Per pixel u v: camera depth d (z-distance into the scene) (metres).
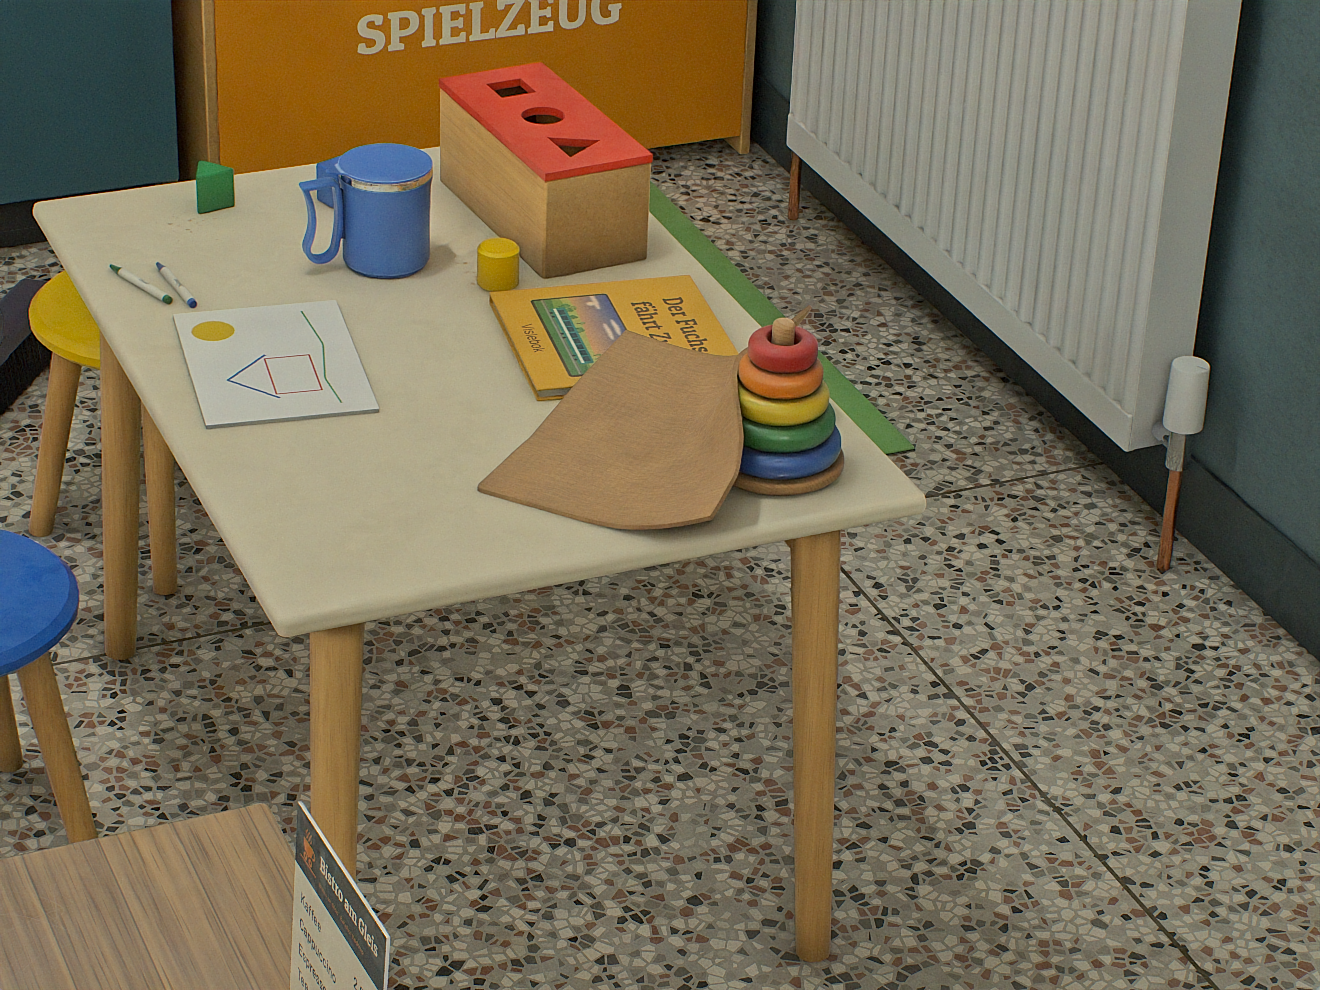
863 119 3.867
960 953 2.844
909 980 2.807
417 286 2.864
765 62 4.345
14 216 4.017
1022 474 3.615
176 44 4.096
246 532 2.476
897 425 3.706
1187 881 2.950
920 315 3.960
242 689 3.173
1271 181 3.228
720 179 4.298
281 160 4.087
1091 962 2.839
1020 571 3.427
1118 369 3.387
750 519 2.522
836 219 4.199
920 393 3.778
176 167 4.020
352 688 2.484
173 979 1.607
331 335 2.765
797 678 2.682
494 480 2.553
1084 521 3.526
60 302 3.292
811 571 2.620
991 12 3.510
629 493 2.538
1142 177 3.272
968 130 3.611
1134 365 3.351
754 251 4.104
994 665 3.262
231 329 2.768
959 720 3.171
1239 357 3.342
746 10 4.261
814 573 2.621
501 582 2.434
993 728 3.161
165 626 3.269
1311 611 3.286
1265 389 3.306
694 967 2.812
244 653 3.230
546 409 2.670
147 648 3.232
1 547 2.861
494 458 2.593
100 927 1.641
